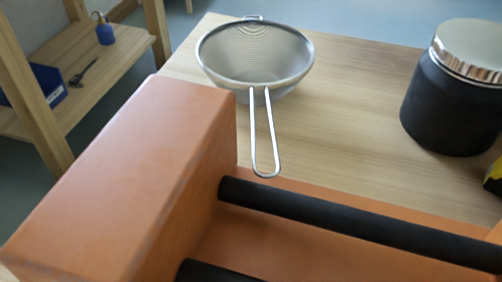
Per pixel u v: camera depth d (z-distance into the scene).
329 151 0.427
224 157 0.301
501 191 0.383
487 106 0.367
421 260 0.295
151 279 0.213
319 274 0.285
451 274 0.288
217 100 0.283
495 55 0.361
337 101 0.489
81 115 1.463
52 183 1.497
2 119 1.426
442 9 2.619
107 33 1.752
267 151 0.424
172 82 0.296
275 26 0.510
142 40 1.833
